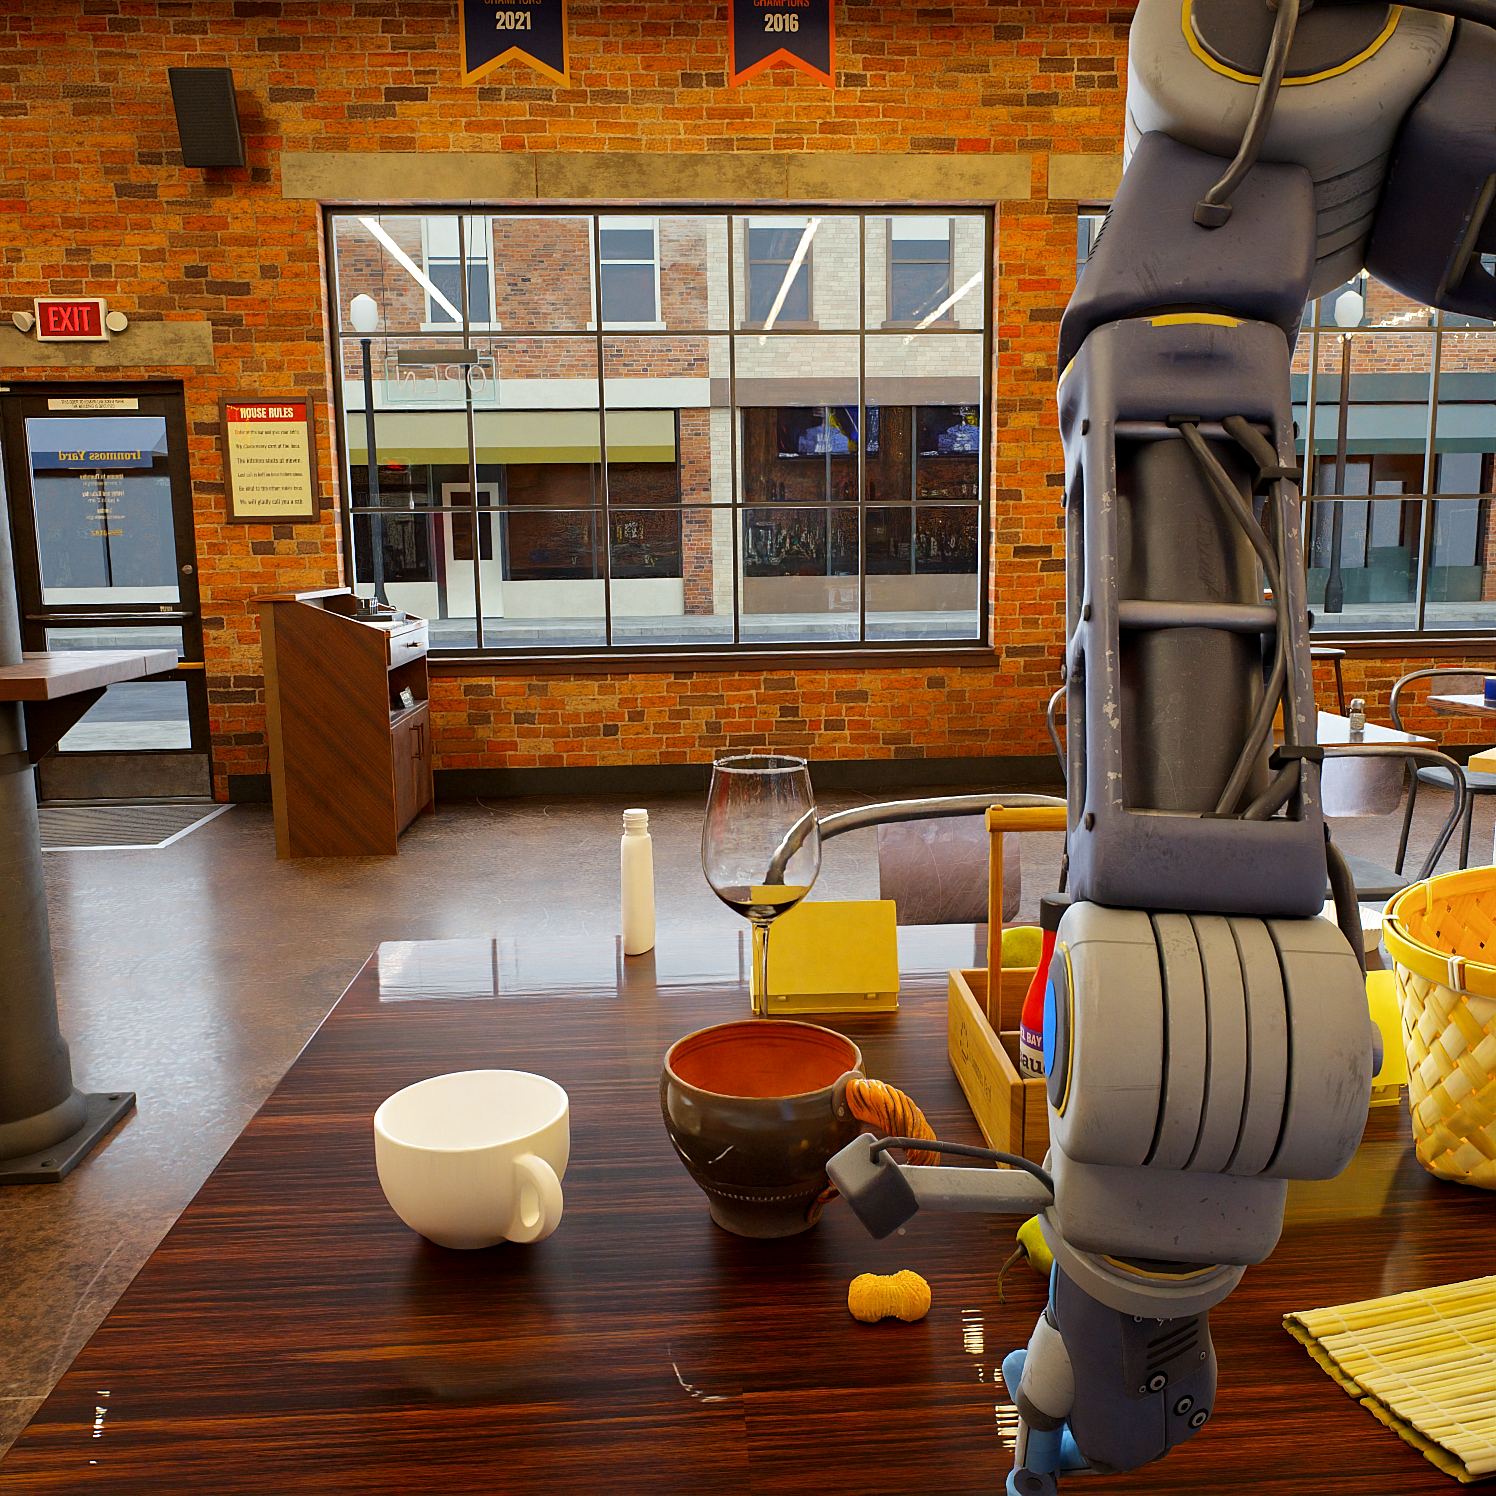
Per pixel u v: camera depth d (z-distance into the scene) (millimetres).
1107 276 409
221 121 6022
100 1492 539
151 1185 2695
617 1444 564
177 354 6440
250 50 6261
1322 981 326
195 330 6429
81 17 6195
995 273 6694
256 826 6205
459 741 6818
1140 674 377
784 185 6494
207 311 6426
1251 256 400
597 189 6444
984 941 1265
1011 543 6837
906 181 6527
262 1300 676
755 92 6427
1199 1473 541
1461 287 453
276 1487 541
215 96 5975
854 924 1078
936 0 6414
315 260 6421
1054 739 4509
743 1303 667
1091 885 353
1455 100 398
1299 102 402
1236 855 344
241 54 6261
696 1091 702
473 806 6612
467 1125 791
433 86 6334
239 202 6360
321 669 5439
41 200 6305
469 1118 792
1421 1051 770
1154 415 394
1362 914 1277
